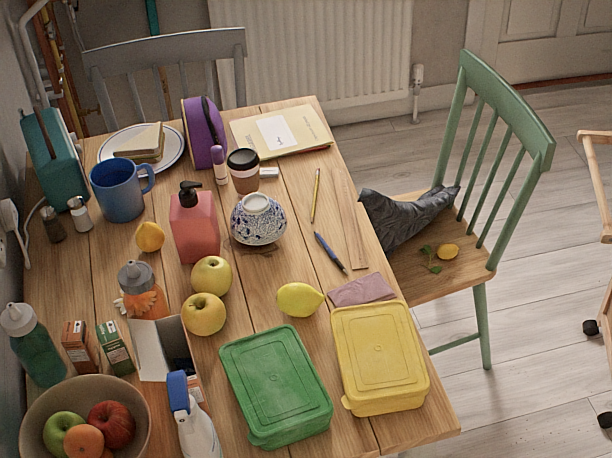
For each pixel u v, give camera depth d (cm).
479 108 183.8
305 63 257.4
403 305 135.9
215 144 161.7
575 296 248.8
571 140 301.1
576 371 229.9
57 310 137.0
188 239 141.5
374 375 126.0
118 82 246.1
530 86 323.2
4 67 163.6
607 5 304.5
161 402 126.8
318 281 147.4
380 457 137.5
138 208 152.5
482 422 216.1
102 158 162.5
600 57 325.7
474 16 276.3
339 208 159.5
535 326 239.6
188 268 146.2
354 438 125.9
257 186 158.1
